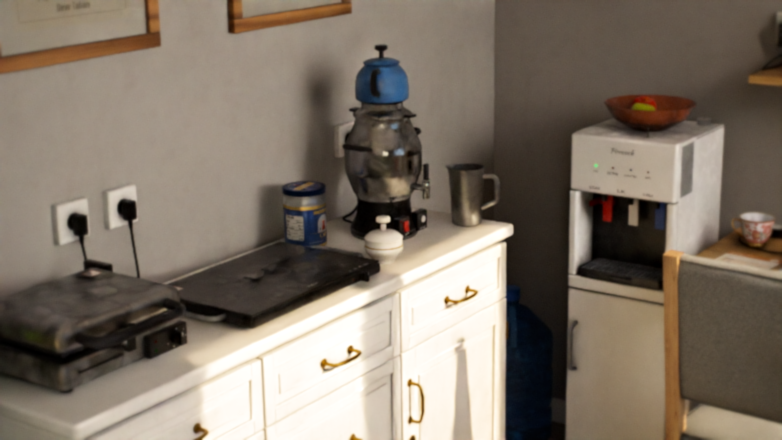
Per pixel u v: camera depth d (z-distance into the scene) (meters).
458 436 3.348
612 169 3.526
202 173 3.056
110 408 2.289
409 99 3.730
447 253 3.157
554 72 3.983
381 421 3.038
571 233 3.643
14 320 2.362
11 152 2.588
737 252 3.464
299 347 2.733
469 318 3.307
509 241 4.213
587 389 3.728
